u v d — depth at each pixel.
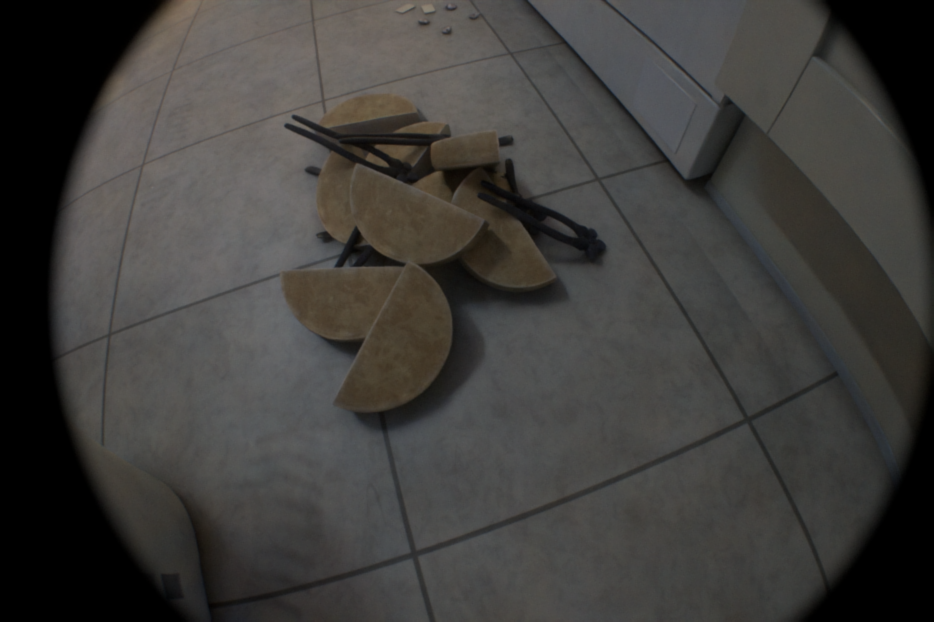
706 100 0.361
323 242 0.435
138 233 0.461
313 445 0.331
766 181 0.361
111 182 0.518
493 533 0.294
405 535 0.295
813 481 0.296
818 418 0.320
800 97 0.237
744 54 0.267
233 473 0.320
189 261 0.433
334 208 0.410
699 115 0.378
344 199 0.407
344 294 0.355
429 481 0.314
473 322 0.380
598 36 0.496
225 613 0.265
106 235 0.464
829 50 0.206
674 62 0.387
